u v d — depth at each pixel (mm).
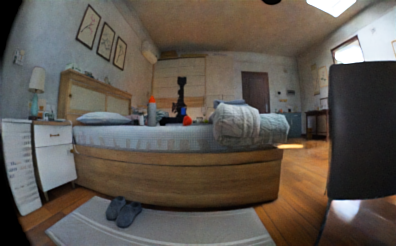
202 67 4157
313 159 1807
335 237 370
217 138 913
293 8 2383
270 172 947
